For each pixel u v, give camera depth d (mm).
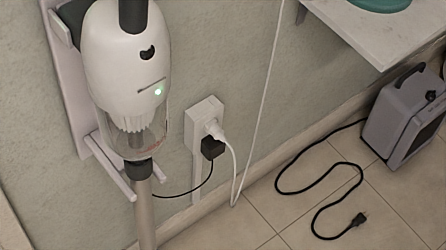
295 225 1539
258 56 1117
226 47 1020
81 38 613
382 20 910
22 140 851
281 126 1457
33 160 906
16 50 709
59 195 1033
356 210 1564
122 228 1308
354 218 1551
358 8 921
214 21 937
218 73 1070
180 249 1499
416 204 1576
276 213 1555
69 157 965
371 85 1663
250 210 1558
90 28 586
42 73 772
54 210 1060
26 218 1018
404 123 1472
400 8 915
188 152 1235
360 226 1540
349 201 1577
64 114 871
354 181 1609
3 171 875
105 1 599
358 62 1470
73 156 971
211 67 1039
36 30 706
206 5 891
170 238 1508
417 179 1616
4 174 883
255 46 1081
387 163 1621
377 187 1600
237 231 1527
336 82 1475
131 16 553
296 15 1089
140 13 551
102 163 899
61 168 974
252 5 970
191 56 973
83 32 597
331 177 1613
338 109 1620
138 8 543
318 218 1550
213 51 1004
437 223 1547
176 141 1165
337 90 1522
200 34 941
